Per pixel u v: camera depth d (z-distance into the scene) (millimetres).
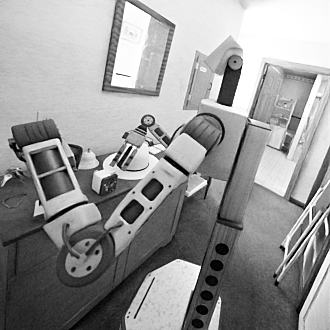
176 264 1075
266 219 2083
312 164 2458
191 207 1934
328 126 2348
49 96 791
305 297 1190
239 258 1499
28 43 685
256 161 642
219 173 597
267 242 1751
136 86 1139
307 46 2427
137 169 992
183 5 1264
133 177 933
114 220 348
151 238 1197
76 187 376
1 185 661
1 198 624
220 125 536
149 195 384
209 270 725
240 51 586
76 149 812
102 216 786
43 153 381
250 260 1510
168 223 1334
